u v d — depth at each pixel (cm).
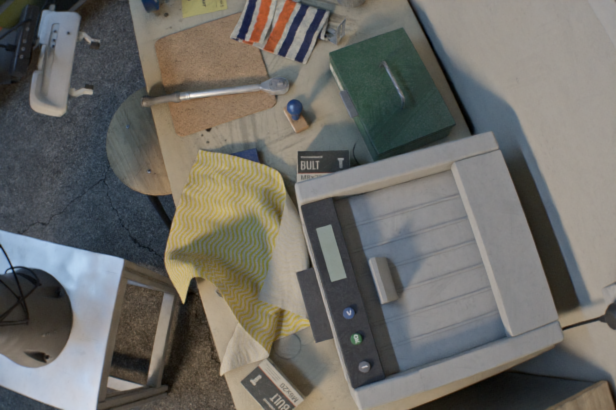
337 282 78.1
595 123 64.9
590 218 73.4
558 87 71.0
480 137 82.7
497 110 93.4
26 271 107.4
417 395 92.5
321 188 80.5
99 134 186.0
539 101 77.7
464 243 82.8
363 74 101.7
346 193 82.1
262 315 93.1
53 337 104.1
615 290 64.5
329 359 94.3
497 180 81.1
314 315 90.0
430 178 85.6
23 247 114.1
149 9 107.9
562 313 91.3
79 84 191.5
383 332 79.4
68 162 183.3
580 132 69.2
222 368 92.6
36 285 96.2
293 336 95.3
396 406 92.0
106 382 110.7
